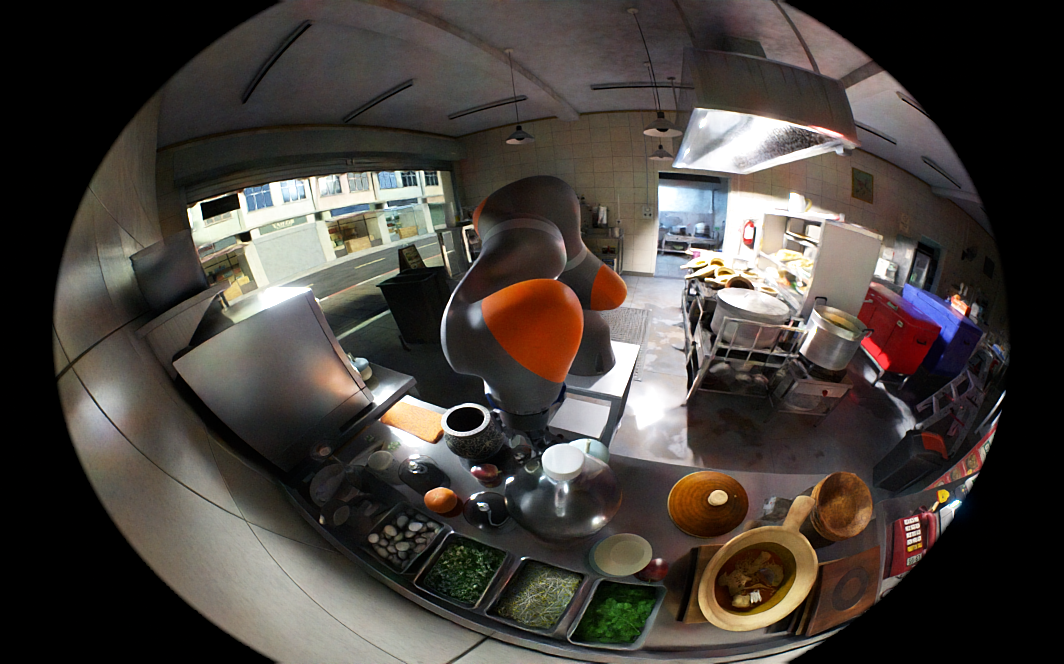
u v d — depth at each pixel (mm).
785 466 995
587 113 2886
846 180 1695
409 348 2552
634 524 369
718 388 1528
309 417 553
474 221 505
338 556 242
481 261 352
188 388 323
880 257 1972
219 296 1166
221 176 1093
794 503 247
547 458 251
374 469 465
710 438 1340
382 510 410
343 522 330
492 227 399
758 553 209
